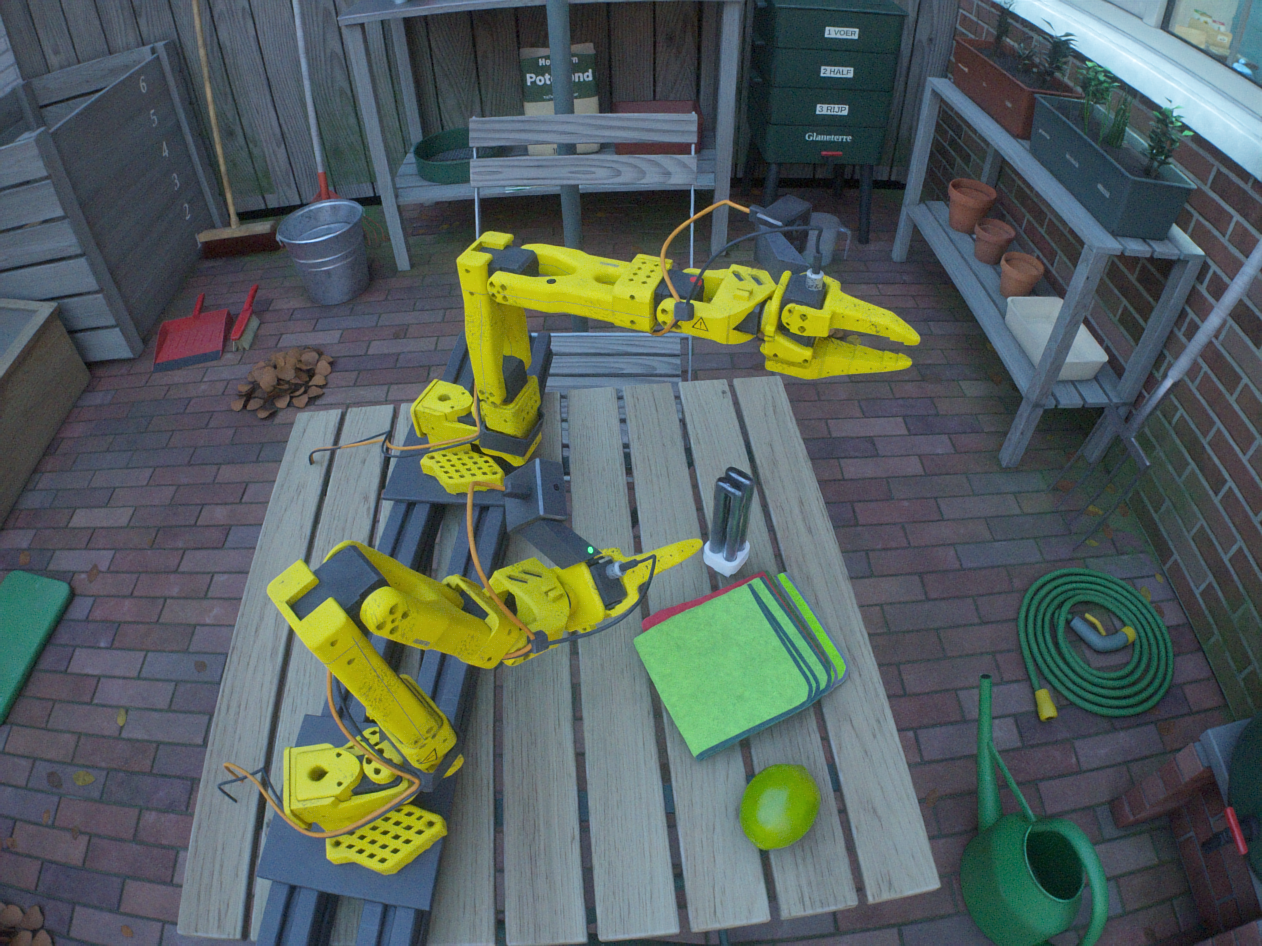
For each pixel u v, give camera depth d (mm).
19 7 1923
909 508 1665
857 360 496
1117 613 1430
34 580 1468
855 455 1784
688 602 658
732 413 859
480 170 1207
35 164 1573
